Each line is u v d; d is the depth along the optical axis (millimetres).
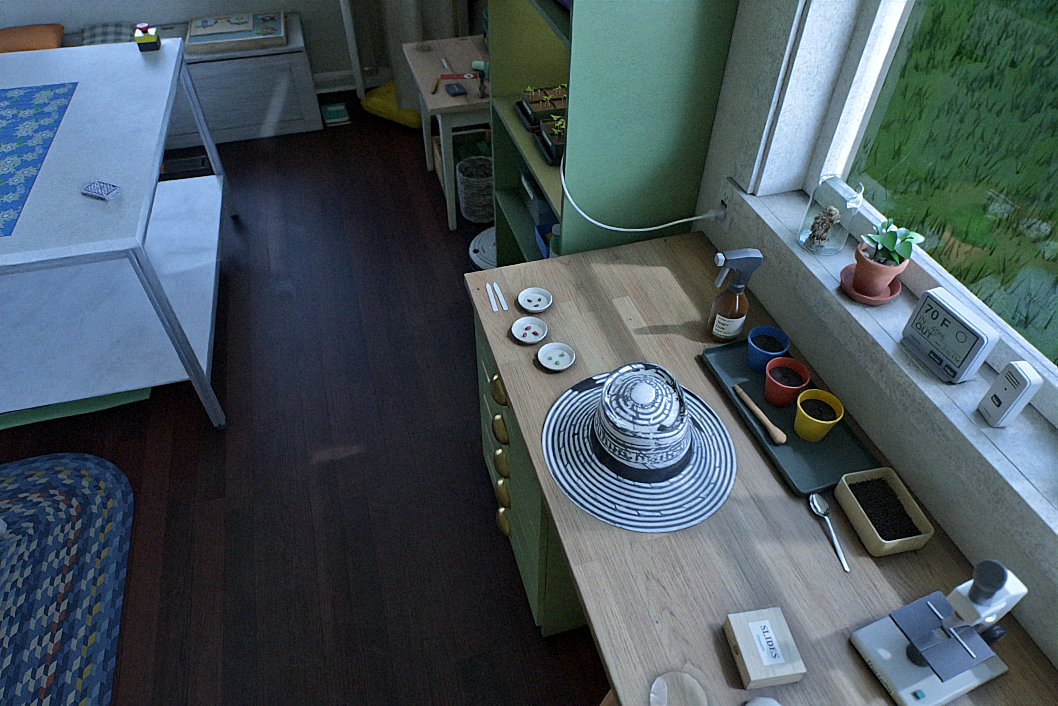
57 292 2431
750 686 961
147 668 1757
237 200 3248
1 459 2208
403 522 2052
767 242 1456
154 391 2411
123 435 2276
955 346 1079
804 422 1239
